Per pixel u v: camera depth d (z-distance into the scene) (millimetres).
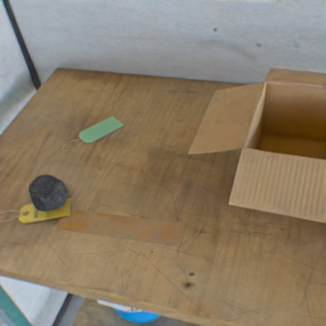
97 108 966
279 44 891
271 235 682
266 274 635
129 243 697
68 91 1025
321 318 581
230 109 738
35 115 969
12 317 991
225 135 687
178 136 872
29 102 1008
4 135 928
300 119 794
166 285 637
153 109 944
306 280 622
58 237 719
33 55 1110
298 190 595
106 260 678
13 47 1060
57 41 1053
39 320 1393
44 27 1033
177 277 645
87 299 1362
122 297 631
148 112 938
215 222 711
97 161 842
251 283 627
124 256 680
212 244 681
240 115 712
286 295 609
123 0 920
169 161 823
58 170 835
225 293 620
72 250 698
